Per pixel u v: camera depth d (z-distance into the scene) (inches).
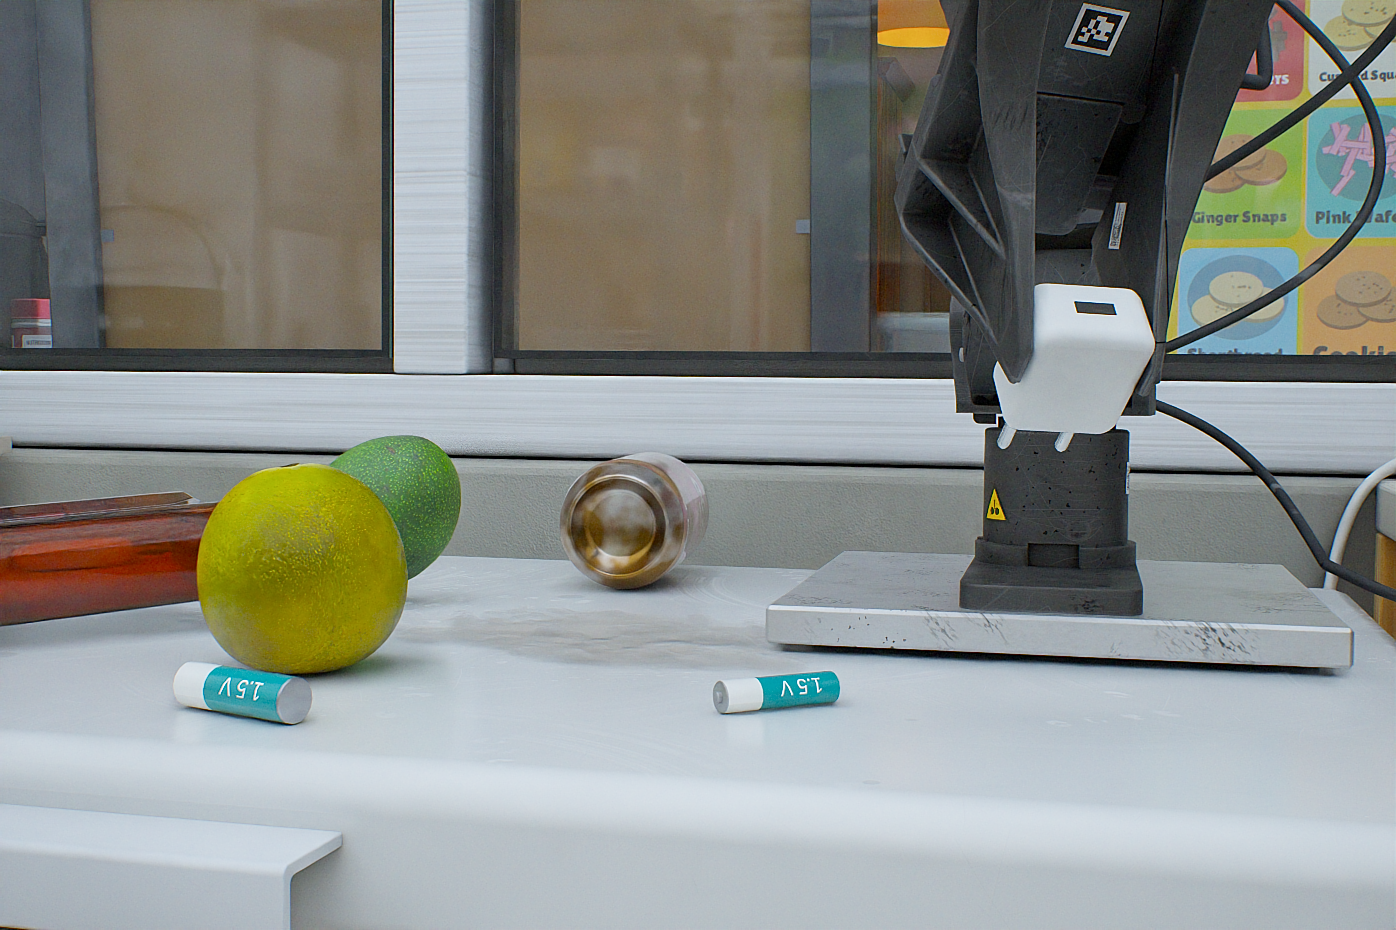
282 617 22.64
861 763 18.58
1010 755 19.03
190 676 21.02
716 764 18.47
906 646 25.53
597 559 33.13
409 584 34.01
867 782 17.70
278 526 22.73
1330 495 39.26
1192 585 28.98
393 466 29.83
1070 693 22.83
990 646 25.23
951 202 20.07
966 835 16.75
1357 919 15.81
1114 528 28.24
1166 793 17.34
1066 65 19.95
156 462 46.79
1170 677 24.13
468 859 17.99
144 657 25.03
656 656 25.55
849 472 42.23
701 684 23.26
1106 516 28.10
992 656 25.83
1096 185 21.53
